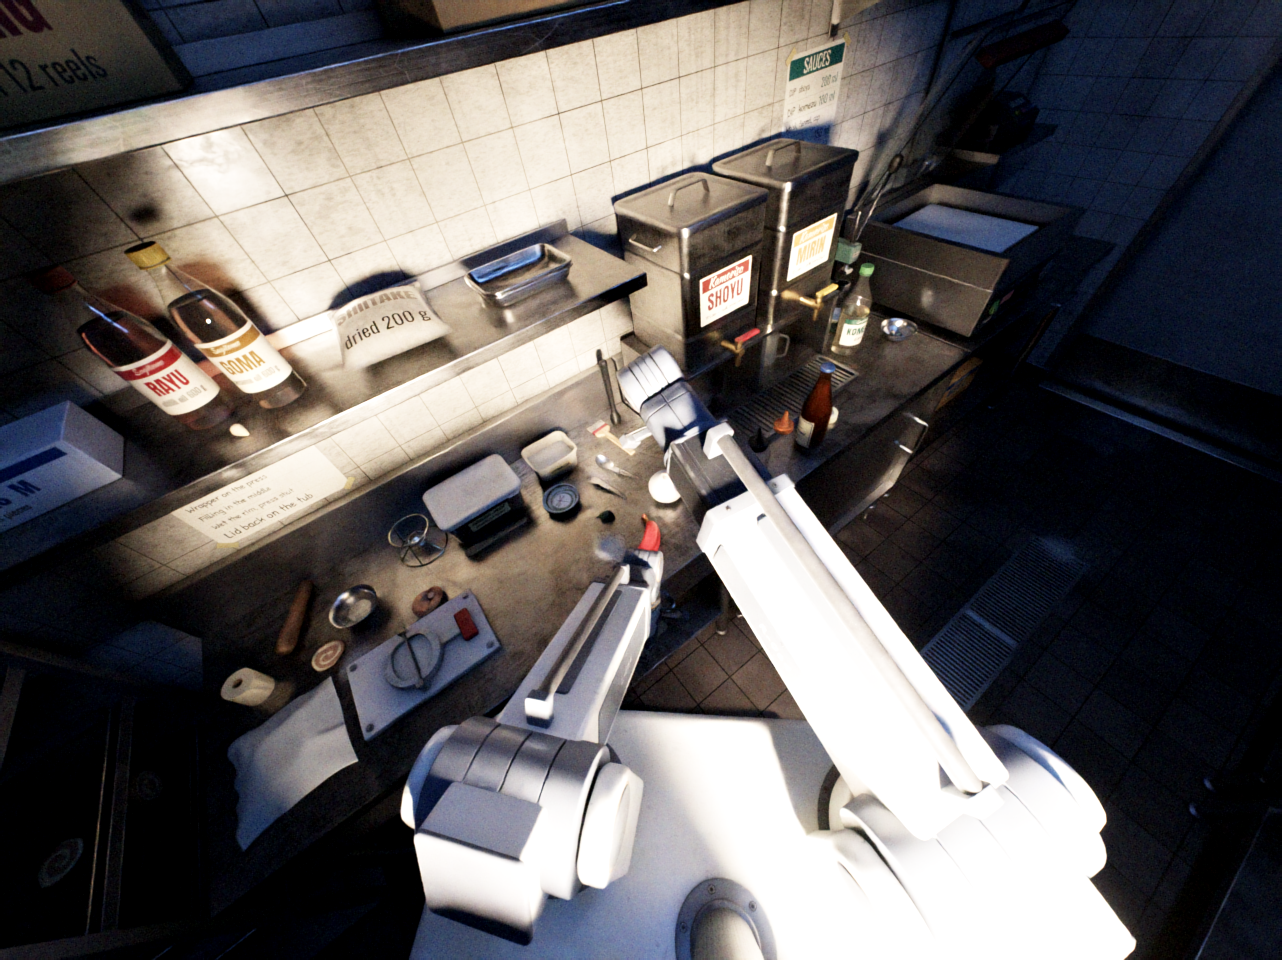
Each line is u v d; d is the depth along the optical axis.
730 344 1.058
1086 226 1.809
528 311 0.762
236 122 0.422
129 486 0.585
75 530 0.543
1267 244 1.562
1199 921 1.071
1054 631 1.523
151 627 0.943
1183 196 1.653
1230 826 1.169
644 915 0.406
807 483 1.176
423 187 0.775
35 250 0.573
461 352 0.702
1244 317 1.690
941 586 1.670
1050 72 1.667
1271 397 1.741
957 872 0.272
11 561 0.521
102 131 0.382
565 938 0.402
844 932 0.384
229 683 0.860
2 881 0.731
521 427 1.181
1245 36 1.325
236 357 0.592
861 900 0.296
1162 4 1.406
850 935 0.382
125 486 0.586
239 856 0.723
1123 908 1.099
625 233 0.967
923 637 1.562
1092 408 2.139
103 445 0.606
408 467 1.058
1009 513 1.832
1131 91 1.542
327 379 0.698
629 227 0.943
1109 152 1.656
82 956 0.608
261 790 0.752
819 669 0.331
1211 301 1.734
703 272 0.907
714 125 1.031
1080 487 1.870
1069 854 0.277
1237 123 1.471
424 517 1.049
